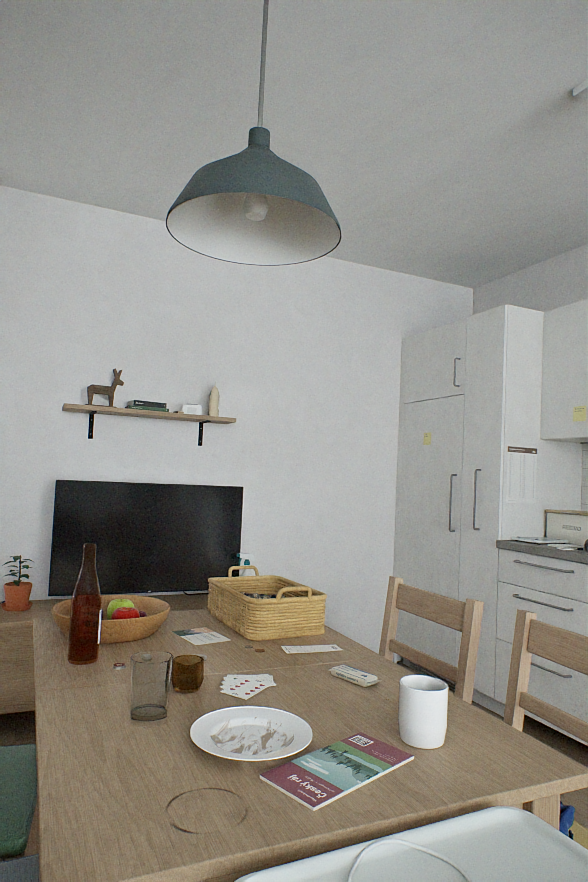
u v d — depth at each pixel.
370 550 3.840
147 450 3.270
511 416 3.110
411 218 3.165
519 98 2.146
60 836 0.699
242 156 1.218
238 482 3.482
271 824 0.743
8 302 3.003
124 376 3.230
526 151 2.483
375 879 0.665
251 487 3.515
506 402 3.098
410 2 1.739
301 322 3.680
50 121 2.425
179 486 3.124
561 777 0.898
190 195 1.199
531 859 0.714
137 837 0.704
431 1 1.732
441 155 2.543
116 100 2.266
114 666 1.292
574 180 2.699
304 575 3.642
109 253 3.214
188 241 1.446
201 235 1.467
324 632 1.663
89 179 2.899
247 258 1.544
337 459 3.758
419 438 3.728
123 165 2.750
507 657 2.947
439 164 2.616
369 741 0.978
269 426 3.573
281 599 1.591
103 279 3.198
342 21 1.823
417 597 1.902
